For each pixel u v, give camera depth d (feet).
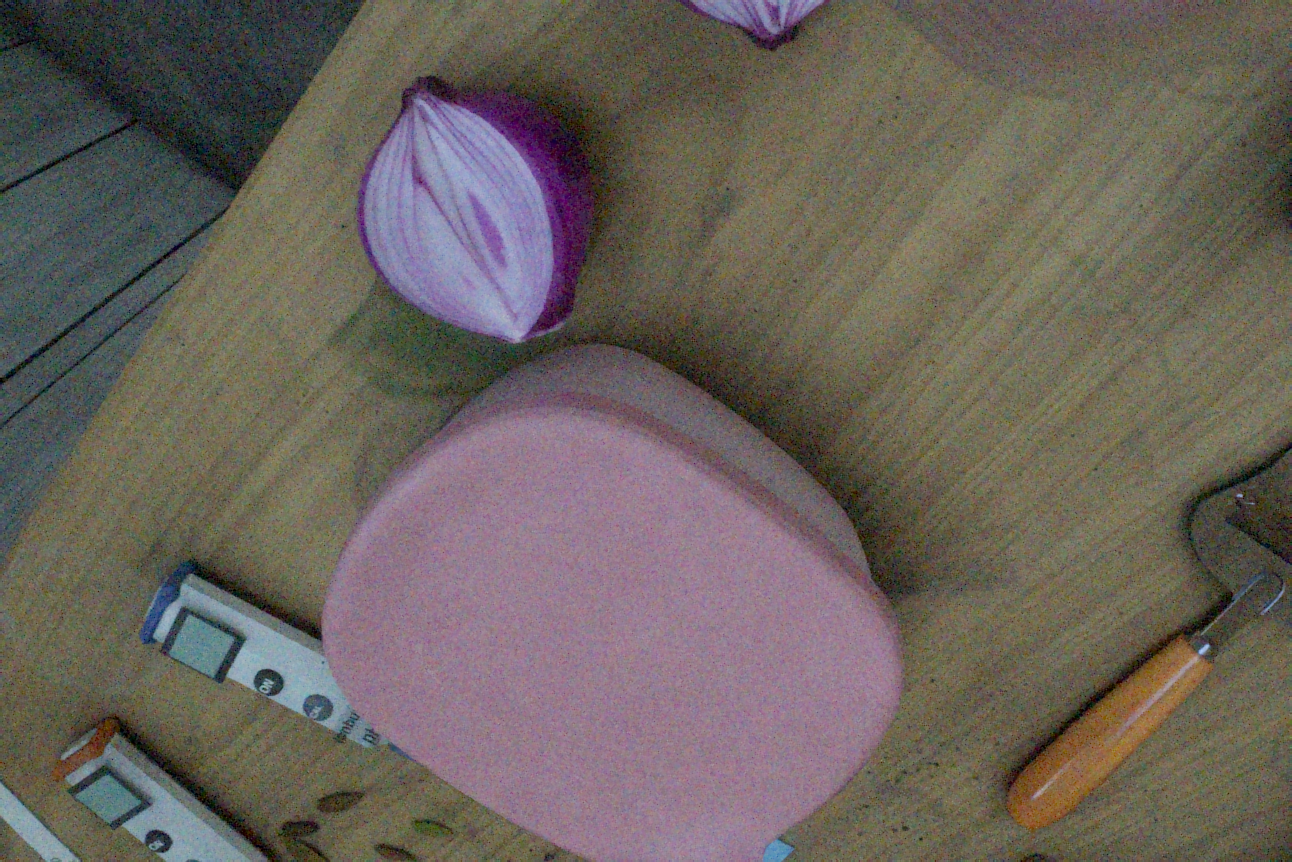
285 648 1.540
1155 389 1.322
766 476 1.241
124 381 1.444
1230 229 1.229
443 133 1.117
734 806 1.319
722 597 1.189
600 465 1.121
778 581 1.166
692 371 1.364
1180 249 1.244
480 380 1.394
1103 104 1.182
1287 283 1.250
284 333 1.389
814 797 1.289
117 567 1.578
